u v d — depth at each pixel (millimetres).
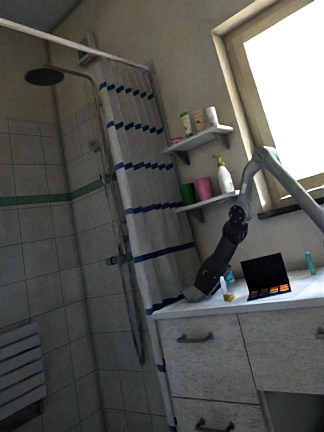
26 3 2222
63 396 1819
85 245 2131
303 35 1478
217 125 1439
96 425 1896
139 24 1955
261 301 969
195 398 1088
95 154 2121
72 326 1982
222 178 1441
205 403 1057
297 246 1336
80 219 2177
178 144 1559
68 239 2148
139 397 1785
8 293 1787
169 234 1559
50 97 2418
